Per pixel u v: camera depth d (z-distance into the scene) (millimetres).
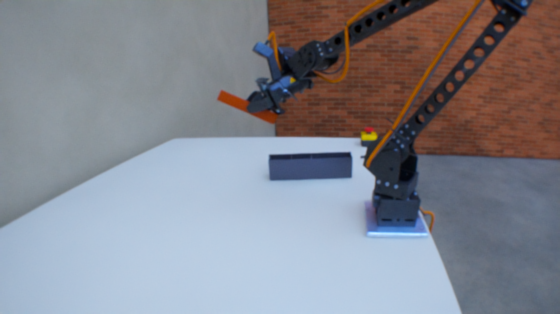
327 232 504
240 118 2636
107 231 518
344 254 433
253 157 1004
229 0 2153
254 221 561
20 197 598
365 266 397
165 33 1357
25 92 598
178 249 466
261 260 434
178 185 776
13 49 524
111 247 459
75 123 837
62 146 780
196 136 1827
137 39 1137
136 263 417
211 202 657
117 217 583
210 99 2000
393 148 431
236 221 564
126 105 1130
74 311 284
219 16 2005
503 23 264
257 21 2967
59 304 290
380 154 454
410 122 418
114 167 1001
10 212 556
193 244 482
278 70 569
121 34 1021
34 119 647
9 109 546
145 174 890
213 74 2016
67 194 730
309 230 515
